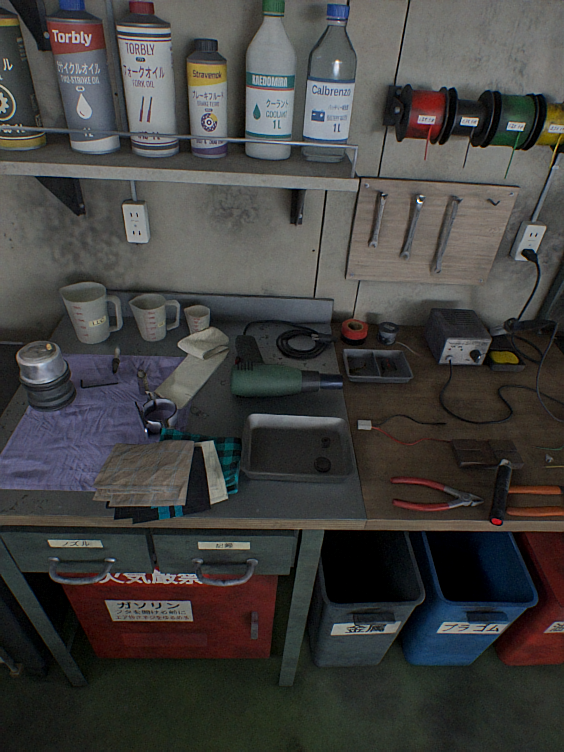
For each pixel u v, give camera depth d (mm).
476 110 840
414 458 884
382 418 963
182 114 922
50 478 798
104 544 816
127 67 764
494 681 1362
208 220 1059
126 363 1050
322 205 1044
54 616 1261
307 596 981
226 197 1028
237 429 914
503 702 1321
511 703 1320
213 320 1207
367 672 1363
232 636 1247
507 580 1245
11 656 1162
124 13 819
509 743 1246
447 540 1440
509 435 946
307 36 847
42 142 855
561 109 844
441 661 1358
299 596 981
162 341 1124
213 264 1128
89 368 1029
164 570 877
